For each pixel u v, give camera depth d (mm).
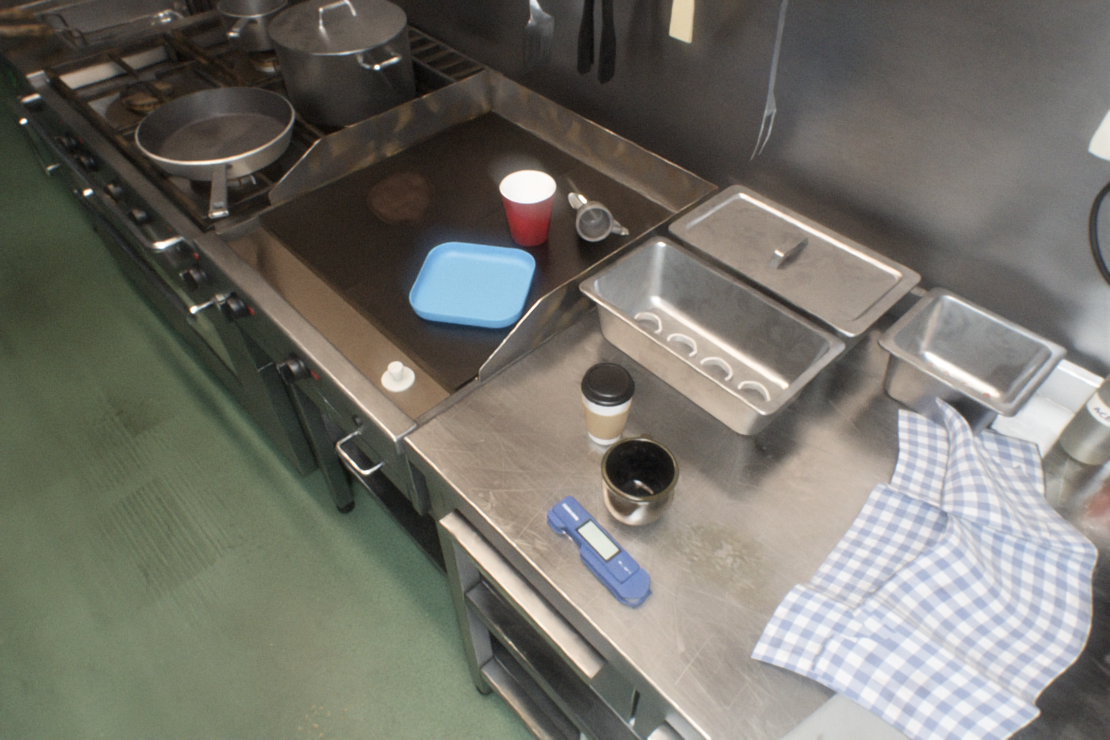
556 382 1040
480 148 1462
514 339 1046
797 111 1112
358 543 1876
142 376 2269
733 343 1076
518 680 1477
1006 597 803
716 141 1254
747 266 1054
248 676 1655
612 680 885
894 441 968
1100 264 856
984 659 771
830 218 1166
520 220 1201
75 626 1737
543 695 1458
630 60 1303
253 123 1496
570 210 1320
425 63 1591
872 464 943
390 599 1774
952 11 893
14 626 1739
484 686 1570
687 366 958
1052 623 799
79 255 2669
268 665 1671
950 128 963
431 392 1066
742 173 1249
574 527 857
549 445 965
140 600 1779
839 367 1057
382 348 1127
